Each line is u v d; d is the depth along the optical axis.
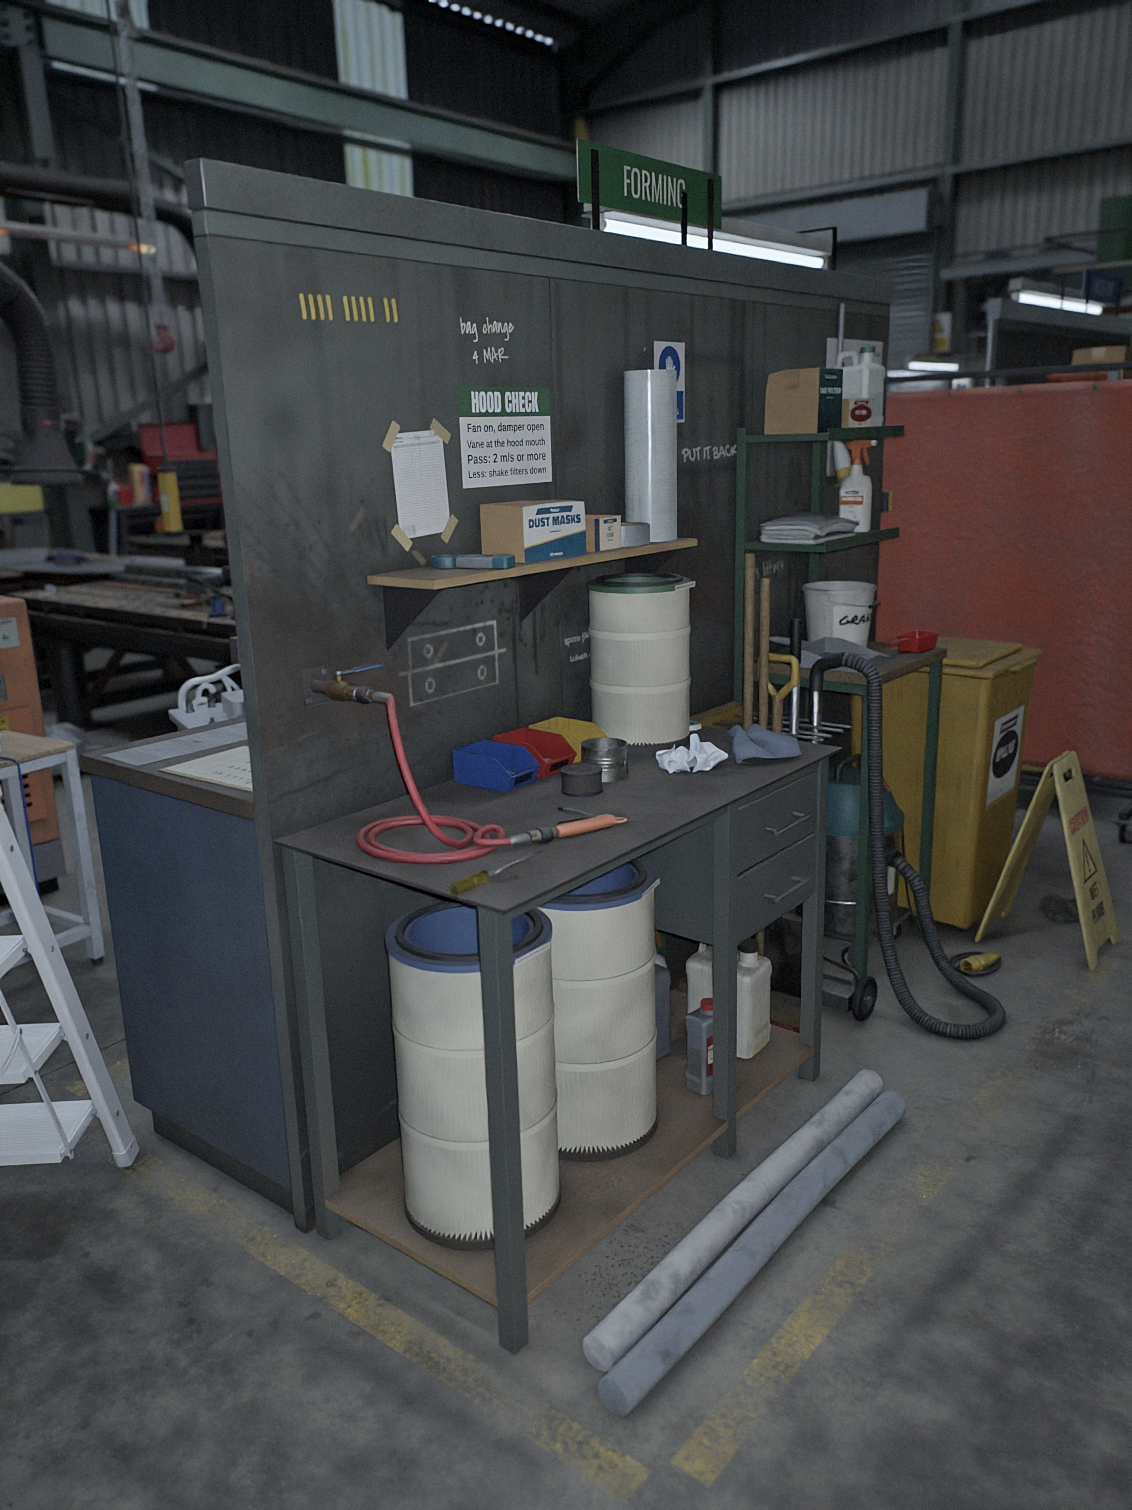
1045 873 4.365
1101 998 3.427
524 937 2.256
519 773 2.545
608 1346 2.108
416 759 2.562
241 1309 2.308
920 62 13.283
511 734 2.758
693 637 3.354
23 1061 2.403
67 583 7.474
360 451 2.322
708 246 3.166
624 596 2.737
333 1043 2.490
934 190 13.025
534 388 2.681
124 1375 2.161
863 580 4.155
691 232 3.348
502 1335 2.182
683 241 3.082
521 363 2.643
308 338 2.191
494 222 2.511
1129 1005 3.383
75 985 3.695
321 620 2.304
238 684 5.734
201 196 1.991
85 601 6.431
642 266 2.924
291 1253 2.457
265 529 2.175
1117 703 4.653
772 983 3.366
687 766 2.642
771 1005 3.205
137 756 2.644
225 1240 2.504
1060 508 4.620
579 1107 2.563
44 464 5.755
